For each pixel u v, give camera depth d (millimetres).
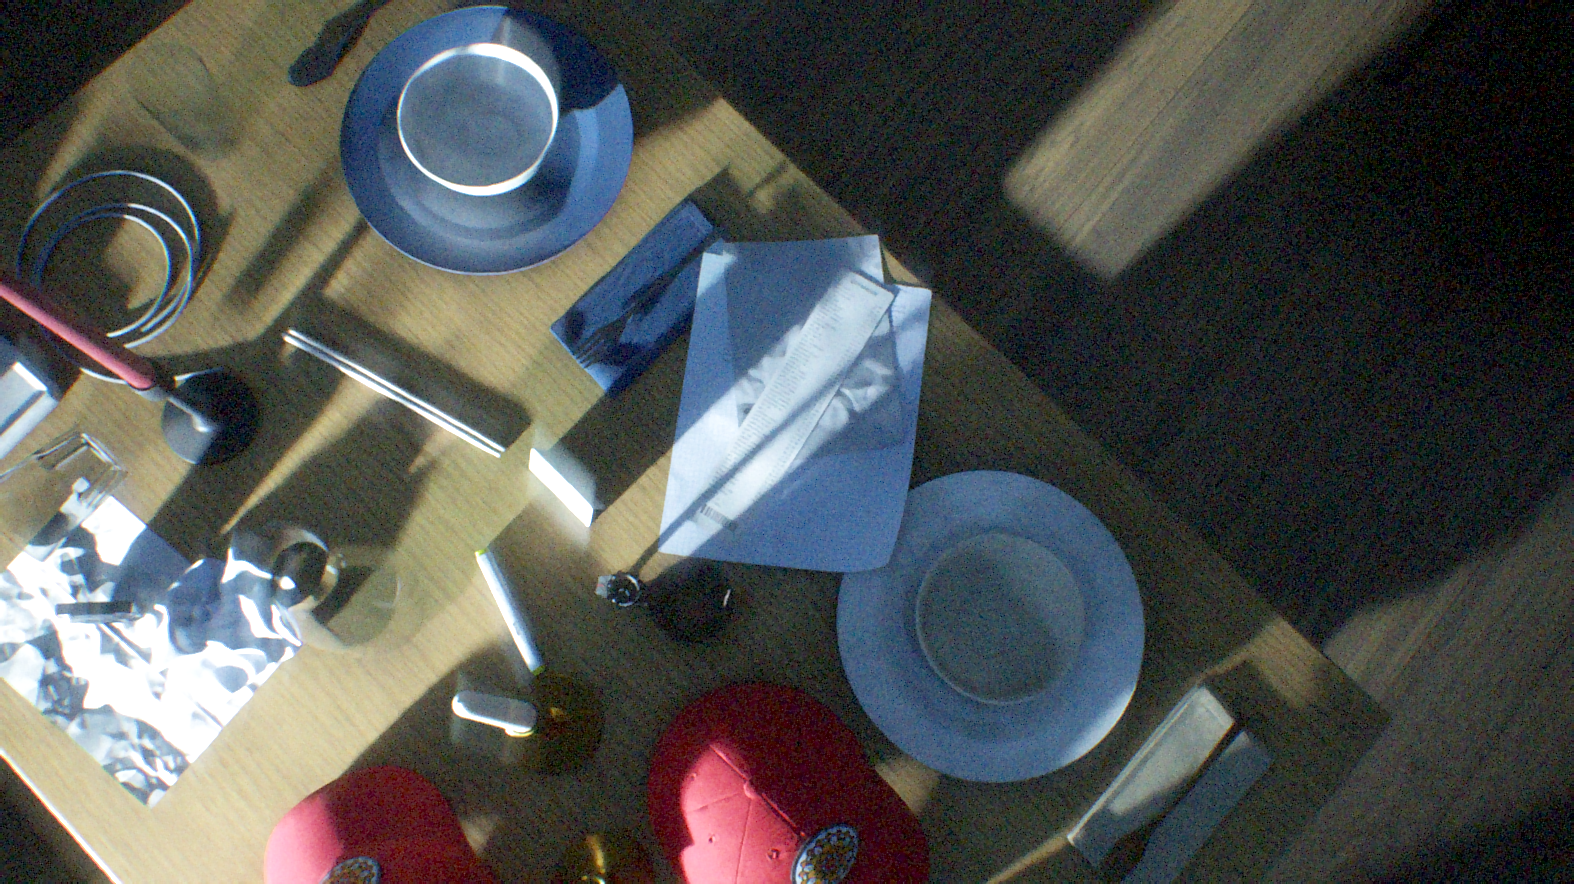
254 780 1135
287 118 1273
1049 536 1201
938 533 1200
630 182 1274
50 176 1250
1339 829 1911
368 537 1186
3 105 2072
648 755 1154
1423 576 2001
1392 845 1909
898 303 1257
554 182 1265
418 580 1180
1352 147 2157
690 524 1201
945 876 1142
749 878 1030
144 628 1160
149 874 1115
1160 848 1152
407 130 1217
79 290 1226
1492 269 2119
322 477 1197
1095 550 1195
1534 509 2032
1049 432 1236
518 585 1182
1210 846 1158
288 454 1200
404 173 1260
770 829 1022
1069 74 2165
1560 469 2049
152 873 1115
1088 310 2074
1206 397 2050
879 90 2143
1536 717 1960
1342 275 2106
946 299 2068
